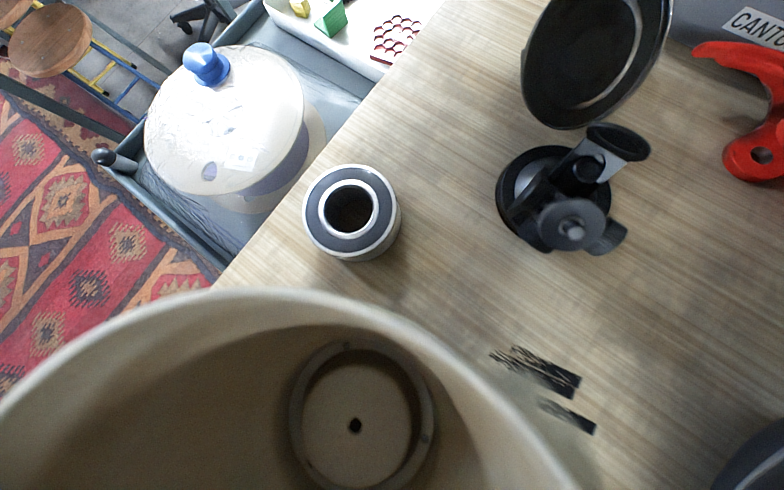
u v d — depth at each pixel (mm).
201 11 1278
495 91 176
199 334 81
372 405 131
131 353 66
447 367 101
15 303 1184
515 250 155
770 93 140
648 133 161
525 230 109
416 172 170
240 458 119
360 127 180
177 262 1148
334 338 136
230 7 1039
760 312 137
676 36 167
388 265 160
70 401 63
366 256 145
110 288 1156
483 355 145
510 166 156
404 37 337
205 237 319
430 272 157
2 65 1489
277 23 362
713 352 135
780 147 146
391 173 171
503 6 188
